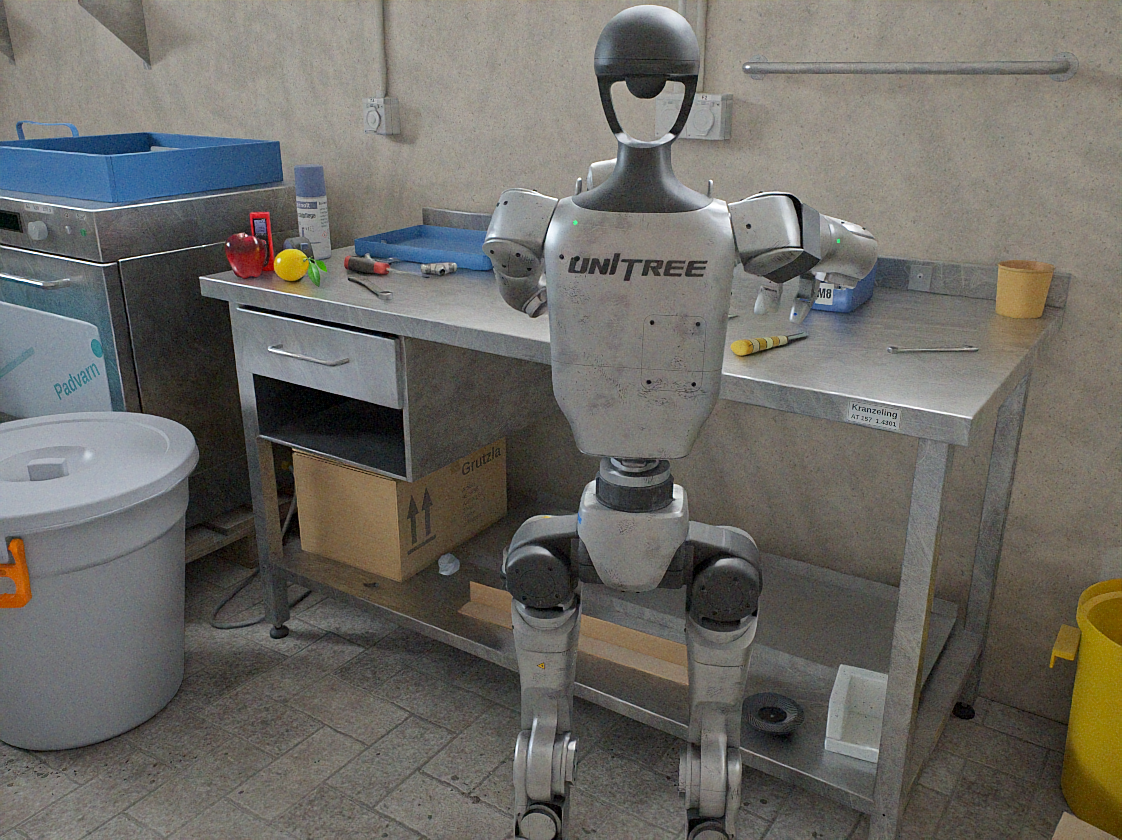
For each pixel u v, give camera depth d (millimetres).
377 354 1823
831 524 2194
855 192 1959
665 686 1808
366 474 2116
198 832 1749
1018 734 2004
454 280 2001
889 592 2039
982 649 1984
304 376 1954
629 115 2181
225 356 2436
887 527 2123
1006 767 1912
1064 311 1790
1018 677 2061
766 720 1696
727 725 1353
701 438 2315
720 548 1218
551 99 2278
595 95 2213
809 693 1791
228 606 2452
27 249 2284
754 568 1223
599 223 1058
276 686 2144
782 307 1791
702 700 1323
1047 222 1789
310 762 1916
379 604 2074
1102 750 1700
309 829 1753
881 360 1481
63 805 1815
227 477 2512
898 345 1558
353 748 1953
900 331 1636
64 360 2320
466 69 2384
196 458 1986
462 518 2312
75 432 2075
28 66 3351
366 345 1833
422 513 2176
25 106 3427
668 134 1099
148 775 1885
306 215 2160
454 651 2267
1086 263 1774
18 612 1788
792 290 1920
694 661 1301
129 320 2204
